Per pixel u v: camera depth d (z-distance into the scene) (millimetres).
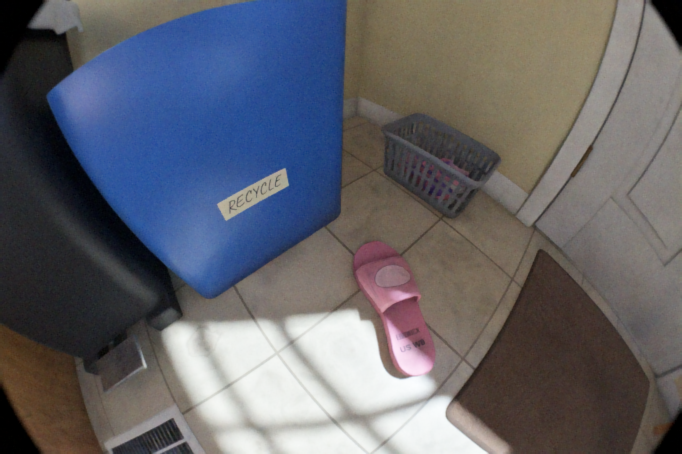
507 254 467
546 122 357
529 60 303
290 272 428
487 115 474
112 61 82
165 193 205
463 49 408
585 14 124
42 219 90
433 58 486
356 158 657
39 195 80
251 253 381
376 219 516
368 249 432
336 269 436
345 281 421
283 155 299
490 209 556
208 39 135
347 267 440
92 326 199
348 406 286
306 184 370
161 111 150
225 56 159
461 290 413
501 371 304
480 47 372
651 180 172
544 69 288
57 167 101
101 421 158
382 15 491
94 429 134
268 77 207
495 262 453
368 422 270
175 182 208
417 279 427
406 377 316
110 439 140
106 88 93
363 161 649
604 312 345
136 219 191
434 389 300
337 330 364
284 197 354
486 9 291
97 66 73
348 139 723
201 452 199
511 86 378
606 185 288
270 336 350
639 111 141
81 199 148
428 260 454
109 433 149
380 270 367
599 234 343
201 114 184
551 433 198
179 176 208
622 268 296
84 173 164
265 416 265
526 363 306
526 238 499
